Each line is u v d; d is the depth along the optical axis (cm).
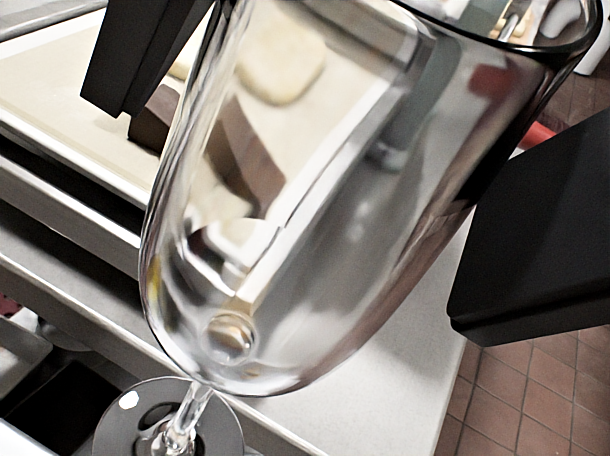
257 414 48.1
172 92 53.2
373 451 49.2
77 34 62.0
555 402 194.9
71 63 57.8
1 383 111.7
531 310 8.3
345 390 52.7
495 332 9.0
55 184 51.3
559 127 364.1
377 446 49.7
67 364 111.1
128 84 7.2
